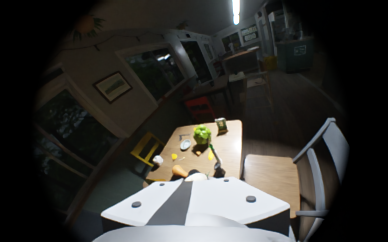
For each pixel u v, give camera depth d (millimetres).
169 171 594
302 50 1107
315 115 773
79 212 490
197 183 82
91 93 748
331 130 167
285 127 984
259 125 1260
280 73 1904
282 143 887
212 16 1920
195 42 2931
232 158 442
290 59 1418
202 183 80
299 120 903
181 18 1478
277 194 379
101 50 750
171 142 845
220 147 531
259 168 547
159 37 1503
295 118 959
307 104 940
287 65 1558
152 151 1115
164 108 1660
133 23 927
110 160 912
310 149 287
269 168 507
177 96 1961
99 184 766
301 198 451
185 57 2259
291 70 1579
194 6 1180
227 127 590
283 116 1103
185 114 2176
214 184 73
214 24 2692
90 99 745
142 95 1302
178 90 1990
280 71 1973
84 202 585
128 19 789
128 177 1069
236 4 1362
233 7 1613
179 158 639
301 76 1364
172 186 76
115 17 622
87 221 521
